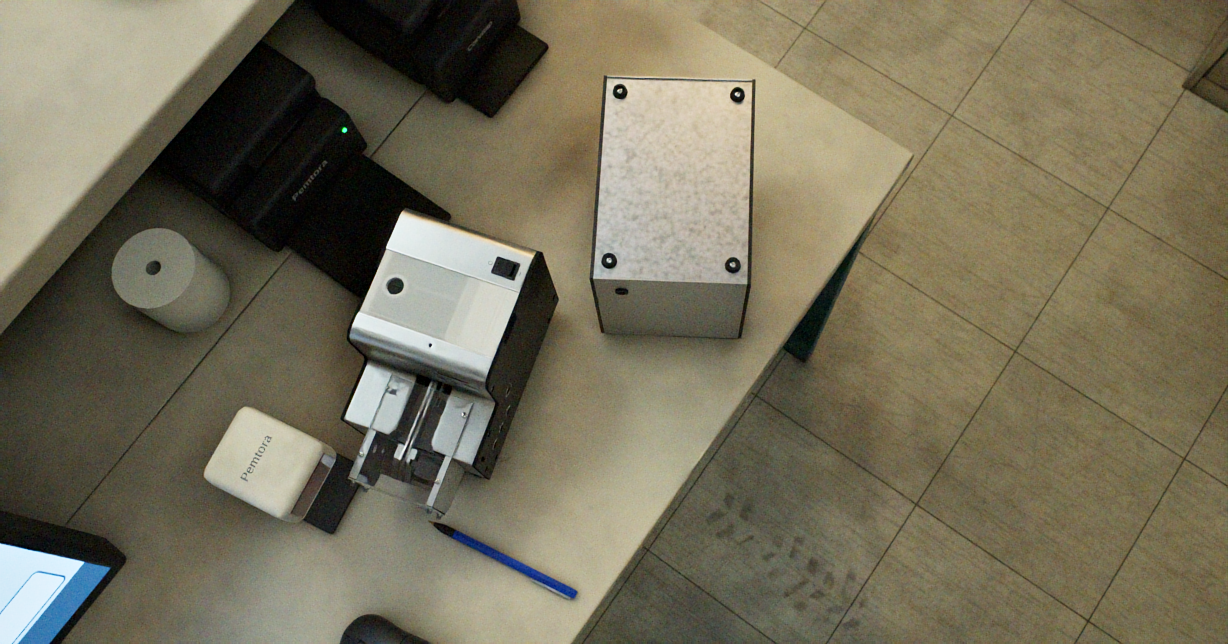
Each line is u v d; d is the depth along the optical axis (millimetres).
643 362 1005
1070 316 1782
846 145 1056
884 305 1800
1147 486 1703
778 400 1764
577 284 1029
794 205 1041
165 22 767
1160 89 1885
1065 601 1661
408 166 1069
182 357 1025
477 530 970
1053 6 1937
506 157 1067
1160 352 1760
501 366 871
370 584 961
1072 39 1918
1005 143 1870
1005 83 1900
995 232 1827
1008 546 1687
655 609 1683
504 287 865
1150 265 1800
